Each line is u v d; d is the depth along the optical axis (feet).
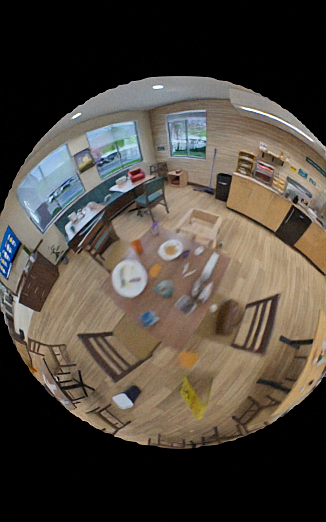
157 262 2.861
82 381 2.157
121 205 7.857
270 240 6.151
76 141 2.335
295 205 3.755
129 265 2.827
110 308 4.608
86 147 3.379
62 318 4.055
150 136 6.599
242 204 6.517
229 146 5.028
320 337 1.055
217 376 2.917
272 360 2.753
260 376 2.463
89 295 4.923
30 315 3.412
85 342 1.579
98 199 6.930
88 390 1.923
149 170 9.670
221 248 5.965
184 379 2.884
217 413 1.671
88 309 4.520
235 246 5.995
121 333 2.789
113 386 2.513
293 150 2.105
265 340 1.522
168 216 7.496
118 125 3.679
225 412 1.625
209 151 6.222
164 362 3.417
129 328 2.883
